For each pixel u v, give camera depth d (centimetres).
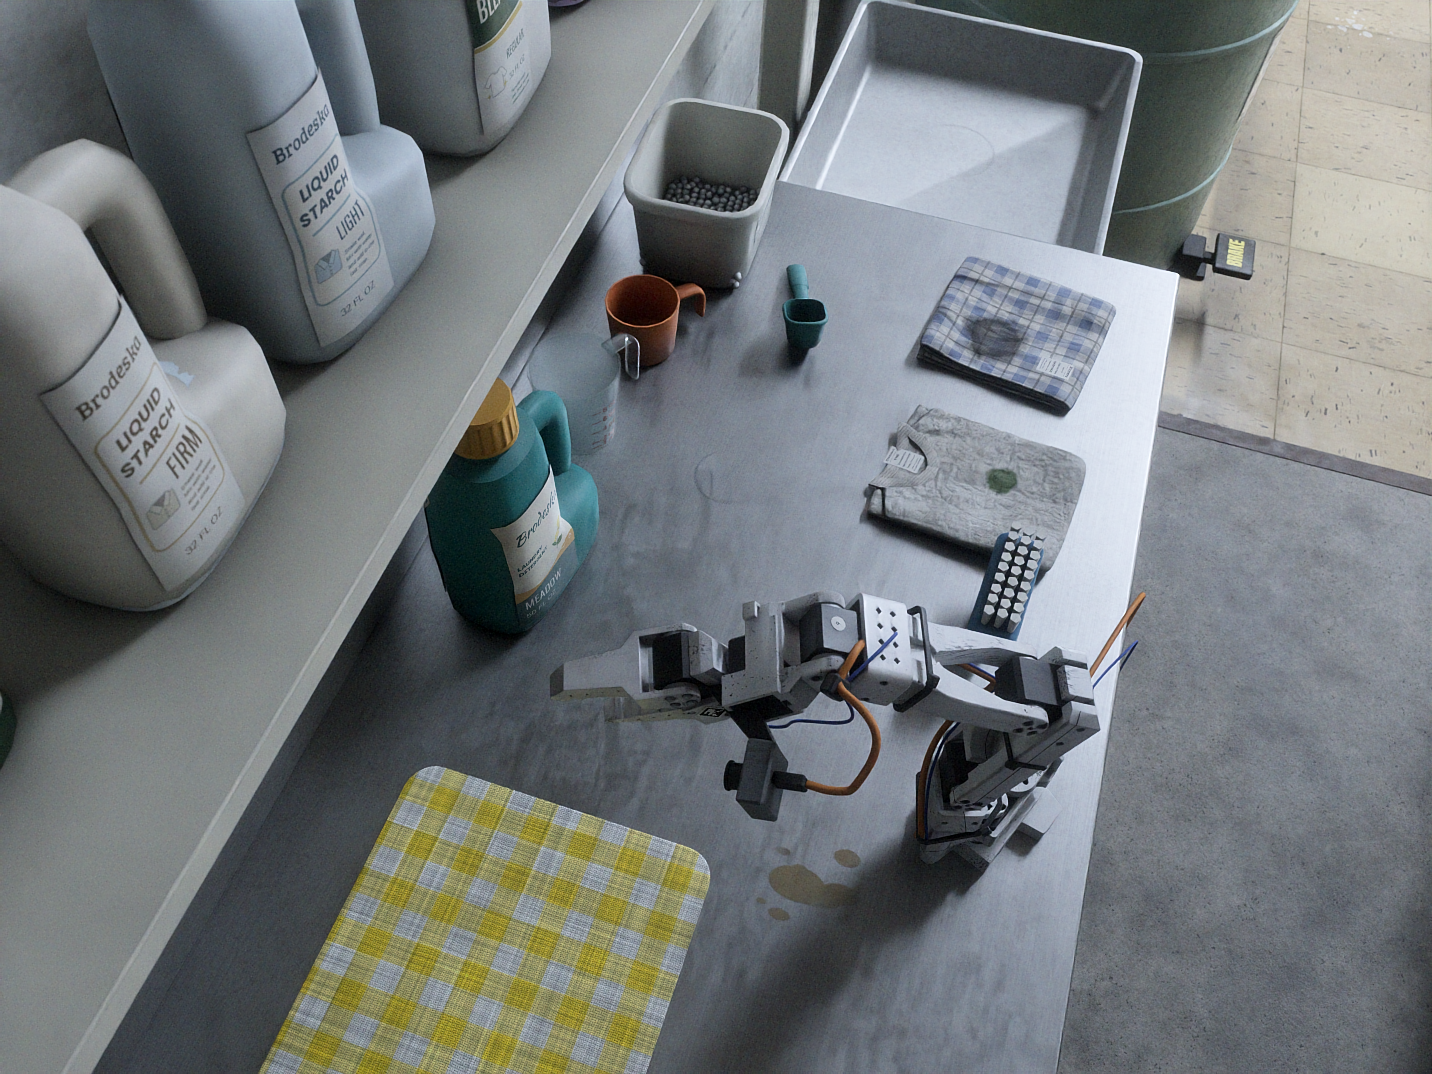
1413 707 201.9
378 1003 84.4
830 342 121.8
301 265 54.6
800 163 158.6
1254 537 220.9
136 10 45.6
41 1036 42.5
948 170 168.7
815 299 120.7
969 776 79.1
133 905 45.2
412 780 93.8
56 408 41.4
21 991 43.4
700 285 125.6
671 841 91.8
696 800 93.8
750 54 181.4
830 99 167.0
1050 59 175.9
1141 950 177.8
